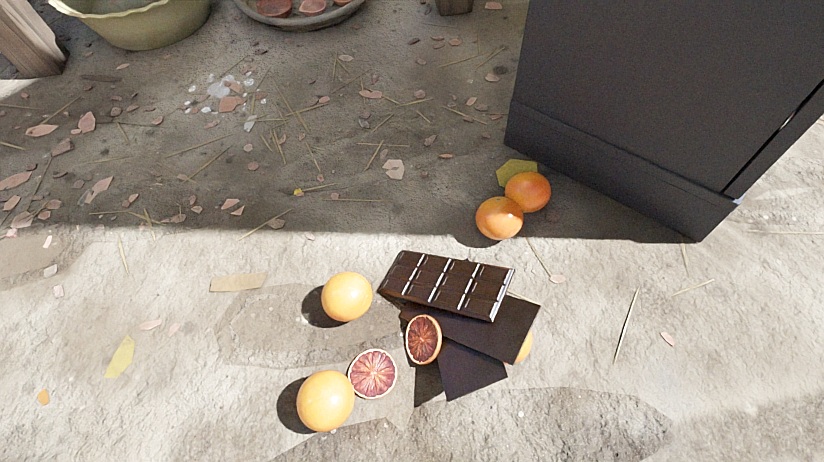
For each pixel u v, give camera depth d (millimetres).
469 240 624
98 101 819
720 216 550
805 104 409
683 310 555
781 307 551
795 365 514
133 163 732
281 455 489
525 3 920
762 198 639
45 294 609
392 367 530
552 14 504
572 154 634
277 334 563
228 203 676
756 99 432
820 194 638
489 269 529
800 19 368
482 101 771
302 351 550
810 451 467
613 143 578
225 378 537
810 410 488
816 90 399
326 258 620
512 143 698
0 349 573
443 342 515
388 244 627
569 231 624
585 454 475
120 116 794
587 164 629
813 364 514
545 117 615
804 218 617
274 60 859
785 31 380
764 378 508
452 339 504
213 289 598
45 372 553
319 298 589
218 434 503
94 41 920
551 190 663
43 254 644
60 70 861
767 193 643
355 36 887
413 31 887
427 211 654
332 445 490
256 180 700
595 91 540
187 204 680
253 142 745
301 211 664
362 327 563
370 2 949
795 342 528
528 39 547
